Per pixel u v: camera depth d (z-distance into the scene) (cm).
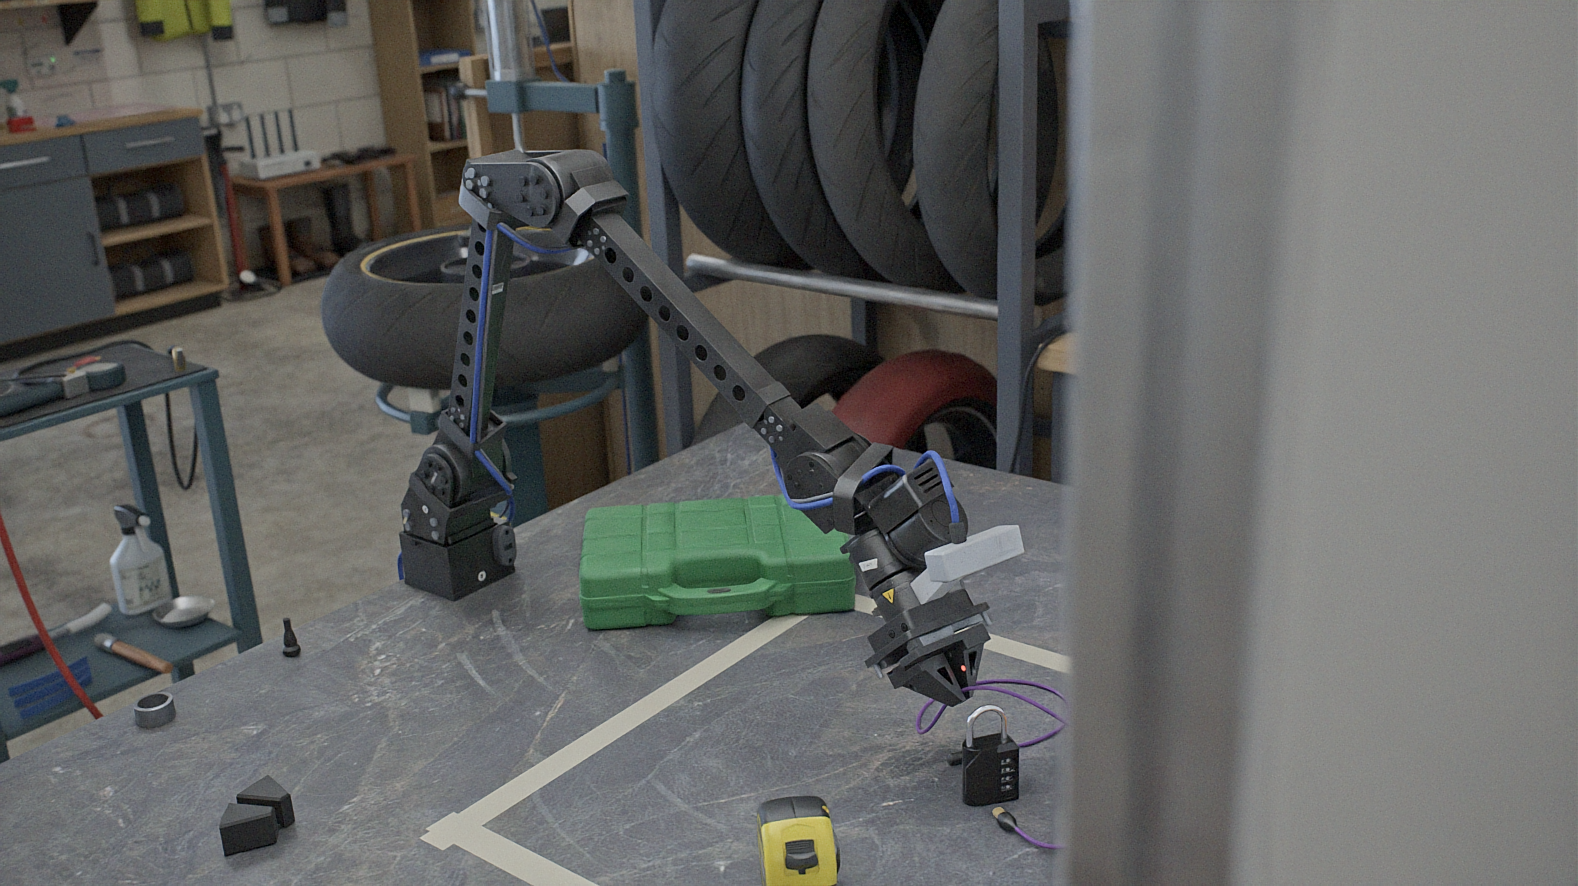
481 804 135.1
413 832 131.6
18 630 346.8
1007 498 195.9
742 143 241.2
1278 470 27.9
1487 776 48.4
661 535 171.9
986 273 224.7
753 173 238.8
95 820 135.4
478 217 151.1
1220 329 27.7
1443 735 42.0
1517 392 41.7
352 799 136.8
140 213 594.0
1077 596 31.4
